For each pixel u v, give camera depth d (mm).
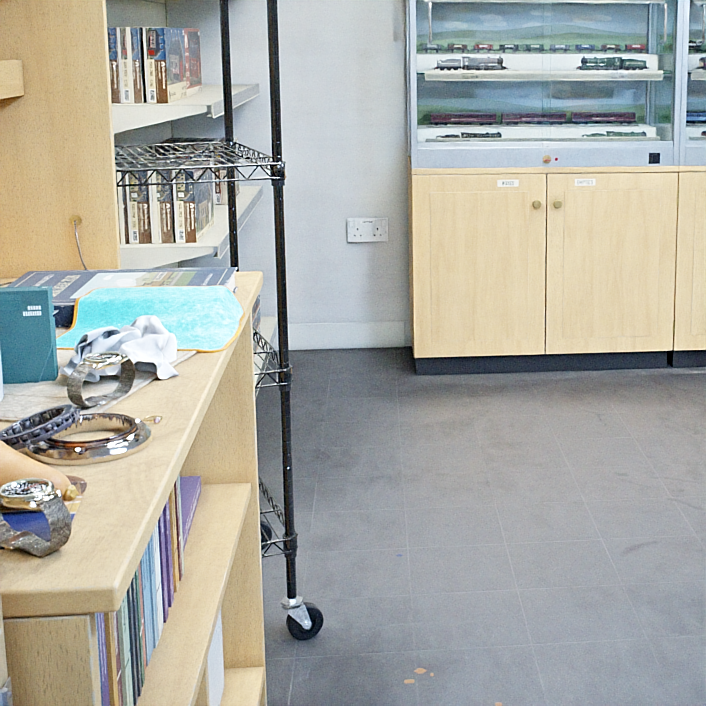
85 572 813
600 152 3852
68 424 1043
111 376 1269
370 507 2860
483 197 3835
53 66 1741
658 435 3379
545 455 3216
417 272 3859
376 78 4146
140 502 934
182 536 1567
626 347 3988
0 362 1173
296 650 2195
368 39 4118
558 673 2118
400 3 4107
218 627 1844
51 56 1738
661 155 3877
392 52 4136
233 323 1479
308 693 2052
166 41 2905
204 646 1385
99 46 1743
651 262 3940
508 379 3925
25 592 789
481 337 3923
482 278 3885
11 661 796
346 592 2424
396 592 2425
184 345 1388
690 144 3907
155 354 1288
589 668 2135
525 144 3845
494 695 2047
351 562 2562
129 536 871
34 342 1236
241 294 1682
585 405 3651
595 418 3527
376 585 2455
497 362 3989
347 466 3131
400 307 4310
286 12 4070
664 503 2888
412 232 3853
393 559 2577
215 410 1865
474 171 3818
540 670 2128
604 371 4020
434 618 2317
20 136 1754
